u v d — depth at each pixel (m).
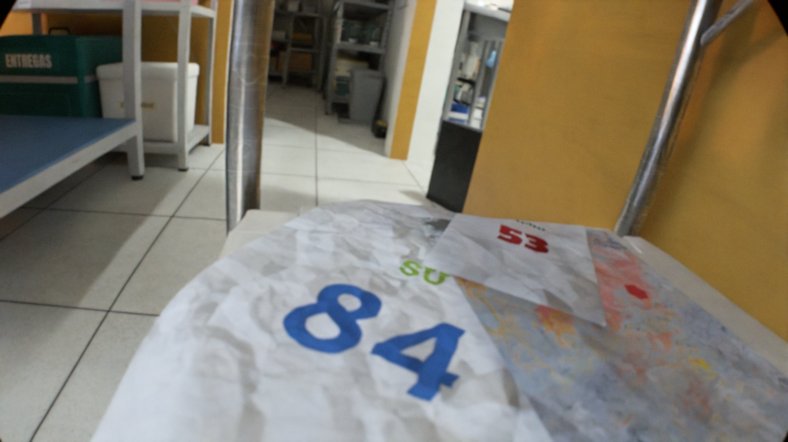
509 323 0.248
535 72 0.872
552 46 0.800
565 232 0.418
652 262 0.395
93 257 0.787
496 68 2.465
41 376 0.478
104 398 0.483
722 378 0.219
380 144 2.231
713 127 0.425
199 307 0.212
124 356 0.566
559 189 0.780
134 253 0.840
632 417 0.182
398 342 0.218
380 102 2.828
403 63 1.789
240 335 0.197
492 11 1.780
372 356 0.204
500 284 0.290
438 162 1.430
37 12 1.181
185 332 0.193
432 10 1.647
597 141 0.666
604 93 0.643
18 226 0.823
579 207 0.714
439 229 0.367
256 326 0.207
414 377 0.195
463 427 0.169
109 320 0.629
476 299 0.268
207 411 0.150
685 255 0.470
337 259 0.289
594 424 0.176
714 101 0.421
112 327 0.616
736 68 0.386
